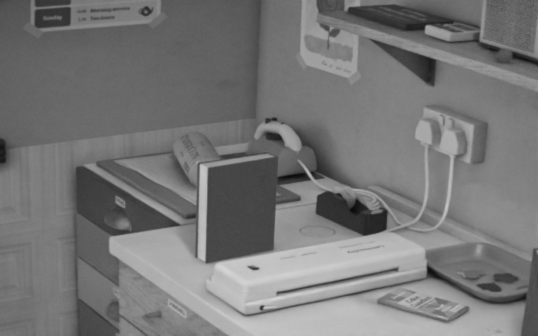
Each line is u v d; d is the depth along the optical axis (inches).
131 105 116.90
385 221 100.97
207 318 87.26
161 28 115.67
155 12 114.76
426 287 90.81
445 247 95.40
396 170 107.38
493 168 97.28
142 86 116.79
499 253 95.09
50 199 116.03
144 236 98.57
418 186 105.31
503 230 97.53
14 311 118.11
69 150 115.29
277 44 118.92
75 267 119.84
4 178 112.94
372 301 88.18
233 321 84.45
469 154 97.21
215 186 91.71
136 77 116.15
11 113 111.11
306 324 84.24
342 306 87.22
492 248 95.77
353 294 89.24
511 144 95.14
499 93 95.24
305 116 117.19
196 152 108.20
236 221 93.83
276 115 121.17
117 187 109.59
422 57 100.34
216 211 92.51
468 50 87.64
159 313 94.74
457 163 100.71
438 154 102.46
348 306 87.25
